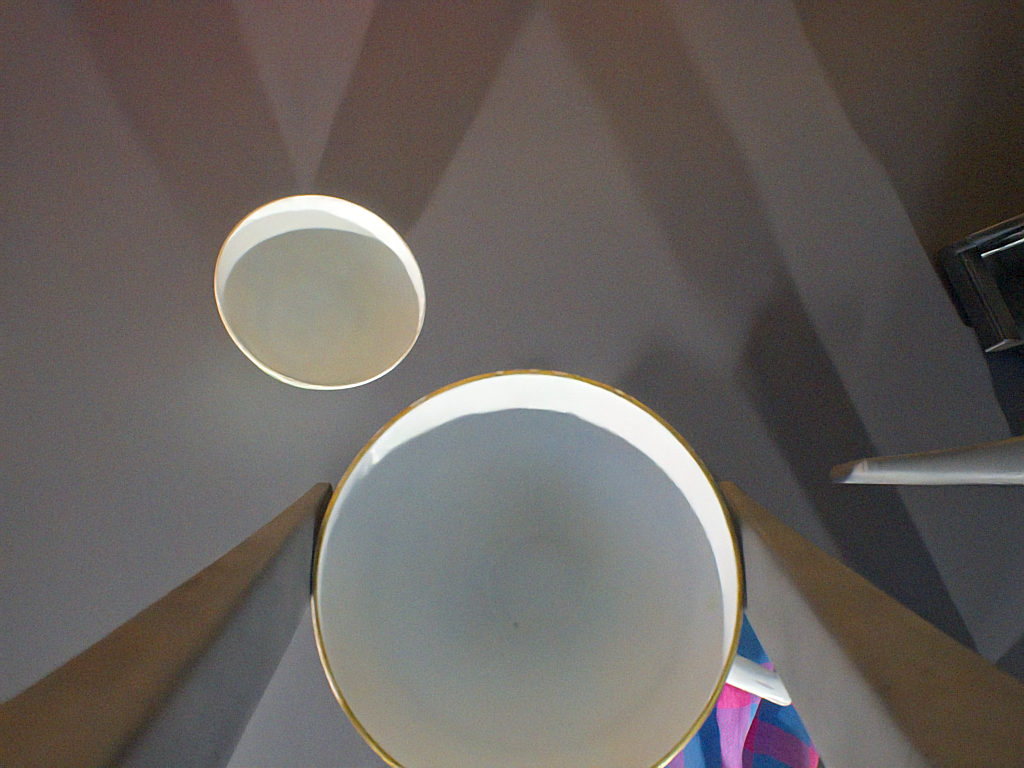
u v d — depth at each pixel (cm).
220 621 10.9
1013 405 52.6
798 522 42.6
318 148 37.0
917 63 58.6
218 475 31.4
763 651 35.6
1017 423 52.3
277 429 32.8
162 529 30.1
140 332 31.7
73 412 29.9
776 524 14.2
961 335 52.3
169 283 32.6
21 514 28.4
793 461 43.6
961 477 17.3
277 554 13.2
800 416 44.7
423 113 39.8
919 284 52.0
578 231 41.8
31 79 32.5
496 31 43.2
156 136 34.0
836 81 54.1
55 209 31.6
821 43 54.5
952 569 46.4
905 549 45.3
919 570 45.3
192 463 31.2
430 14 41.7
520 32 43.8
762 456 42.8
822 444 44.8
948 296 52.9
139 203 33.0
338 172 37.1
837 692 10.3
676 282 43.6
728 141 48.2
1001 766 7.7
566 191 42.2
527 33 44.0
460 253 38.6
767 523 14.3
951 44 61.1
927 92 58.1
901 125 55.8
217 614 11.0
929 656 9.7
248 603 11.7
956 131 58.3
